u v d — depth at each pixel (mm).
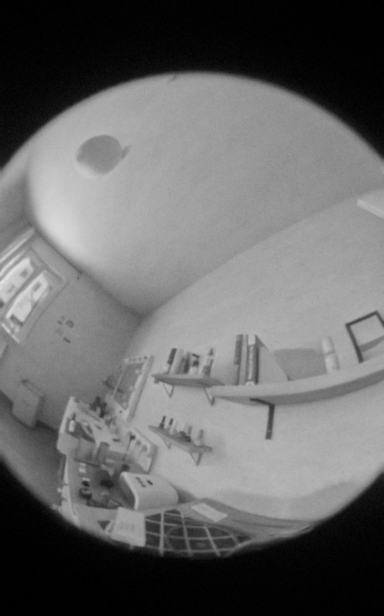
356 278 321
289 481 146
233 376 384
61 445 311
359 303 286
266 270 815
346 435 132
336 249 452
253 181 704
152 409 782
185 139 507
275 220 897
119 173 750
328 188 478
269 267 809
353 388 168
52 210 977
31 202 729
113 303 2282
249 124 309
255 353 381
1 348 578
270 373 318
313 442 194
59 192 782
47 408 928
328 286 429
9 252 713
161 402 770
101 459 329
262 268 859
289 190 658
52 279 1574
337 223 490
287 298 580
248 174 670
